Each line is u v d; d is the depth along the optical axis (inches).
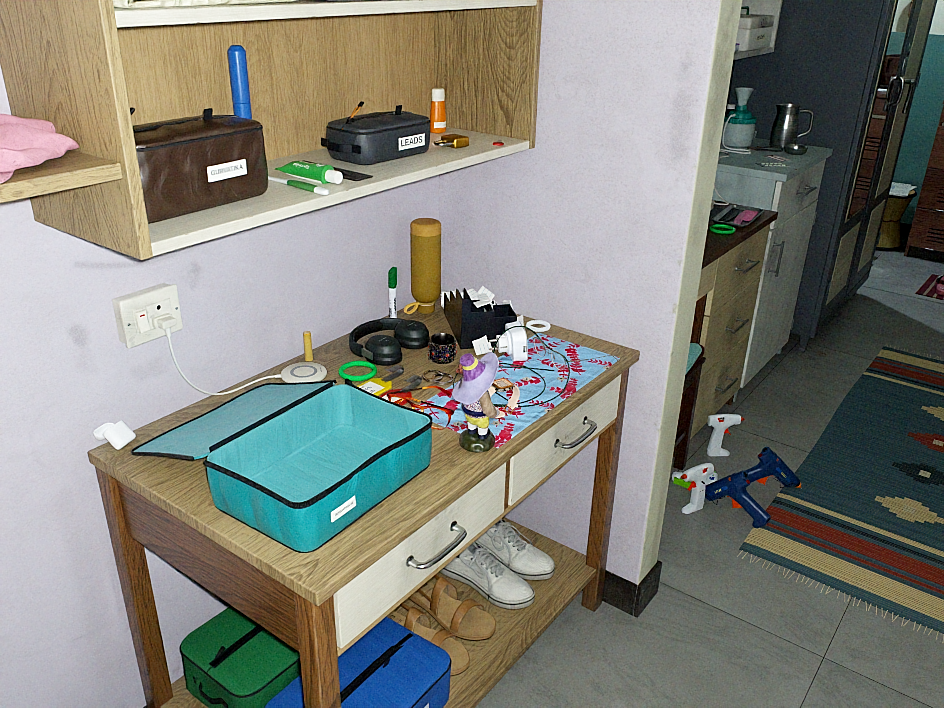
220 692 60.57
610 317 70.09
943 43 175.38
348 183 53.60
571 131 66.25
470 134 69.35
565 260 70.87
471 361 51.74
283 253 63.31
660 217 64.12
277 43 57.01
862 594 83.52
